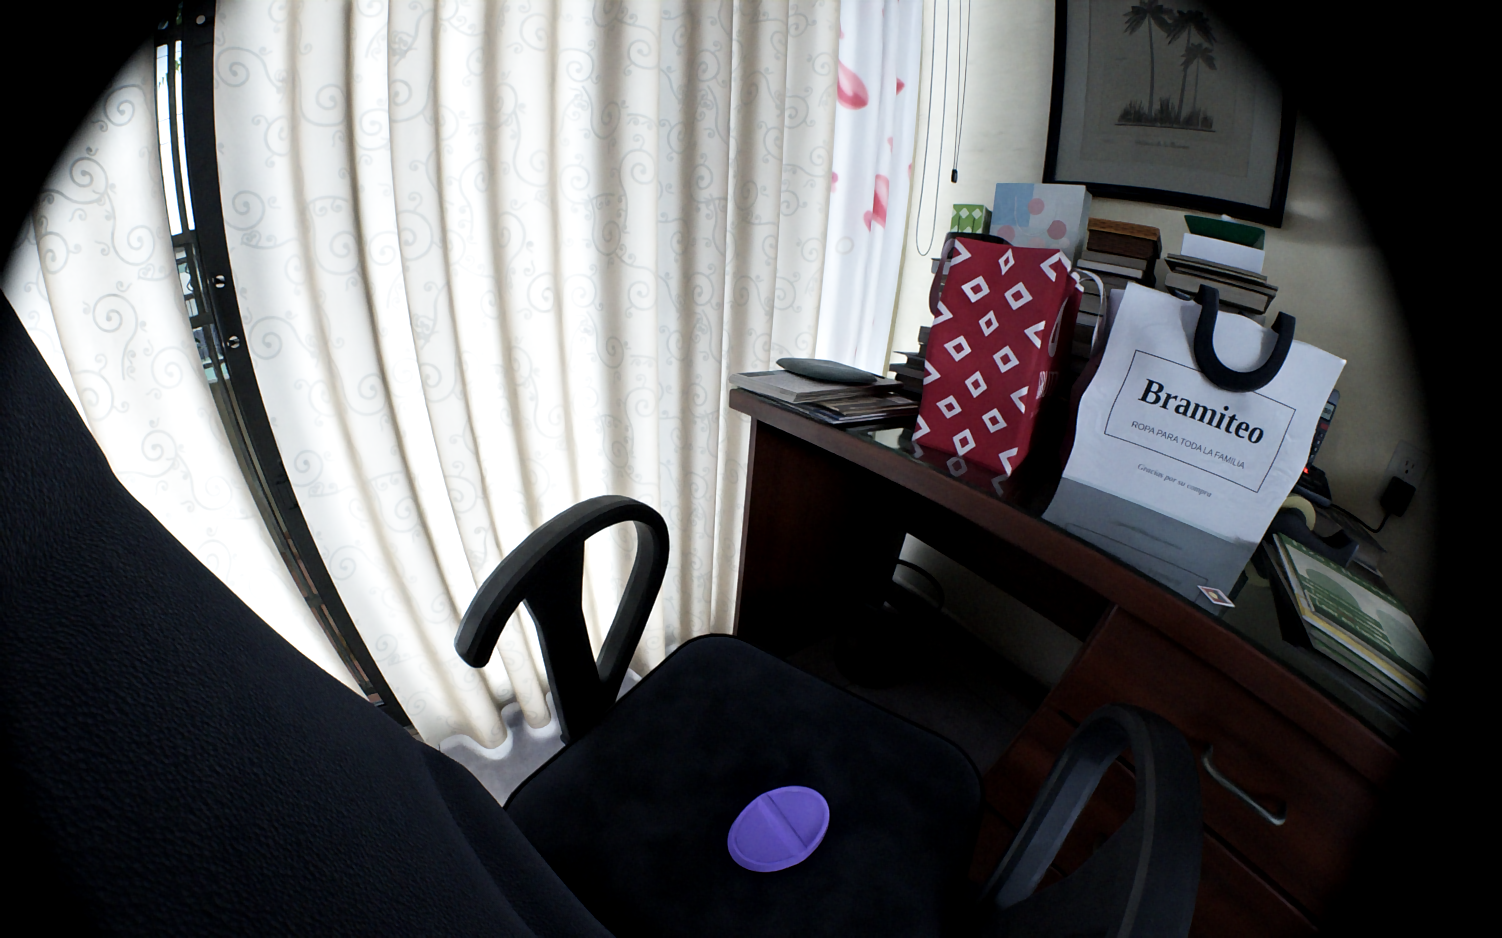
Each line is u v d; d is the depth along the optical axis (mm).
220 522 474
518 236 498
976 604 1136
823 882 351
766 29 467
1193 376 317
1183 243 366
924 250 960
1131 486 408
